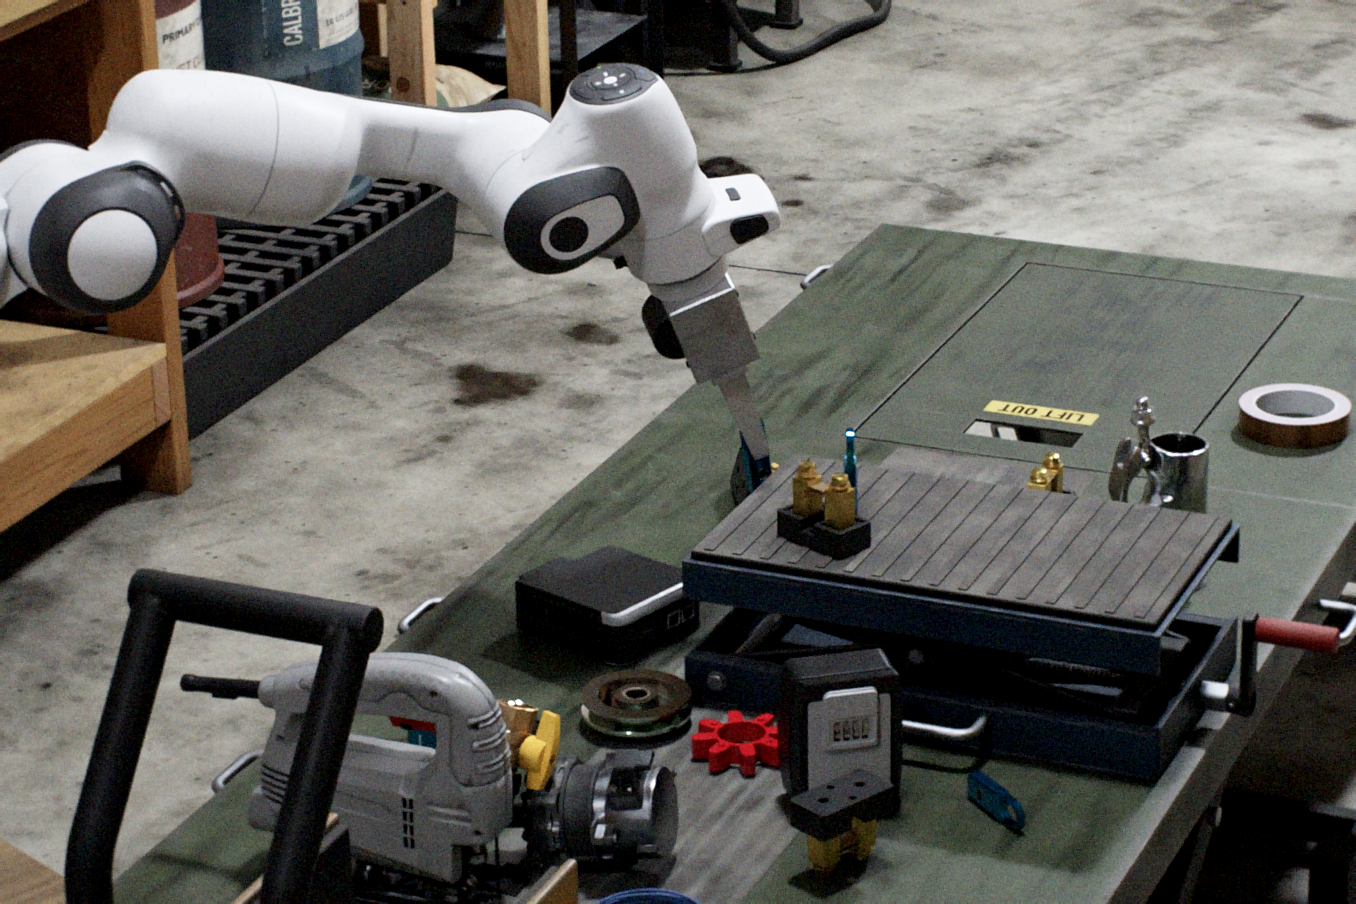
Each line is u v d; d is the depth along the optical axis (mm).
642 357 5255
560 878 2369
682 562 2930
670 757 2882
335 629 2095
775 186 5977
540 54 6126
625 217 2886
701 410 3574
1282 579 3177
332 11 5321
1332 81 6472
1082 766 2849
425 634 3105
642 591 3065
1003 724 2864
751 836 2758
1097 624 2803
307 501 4784
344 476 4861
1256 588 3160
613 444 4948
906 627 2868
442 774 2618
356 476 4860
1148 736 2816
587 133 2866
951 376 3647
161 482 4812
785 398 3599
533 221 2862
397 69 5760
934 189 5947
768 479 3062
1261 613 3112
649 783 2670
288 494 4807
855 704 2749
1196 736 2900
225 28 5248
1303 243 5664
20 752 4123
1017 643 2833
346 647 2090
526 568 3229
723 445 3488
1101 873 2696
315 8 5291
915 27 6851
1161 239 5694
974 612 2838
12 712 4219
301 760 2078
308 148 2754
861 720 2757
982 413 3553
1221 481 3383
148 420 4713
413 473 4866
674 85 6527
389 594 4505
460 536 4667
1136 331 3755
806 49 6664
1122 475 3231
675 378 5174
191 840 2770
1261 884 3787
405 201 5523
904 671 3011
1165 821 2784
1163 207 5839
